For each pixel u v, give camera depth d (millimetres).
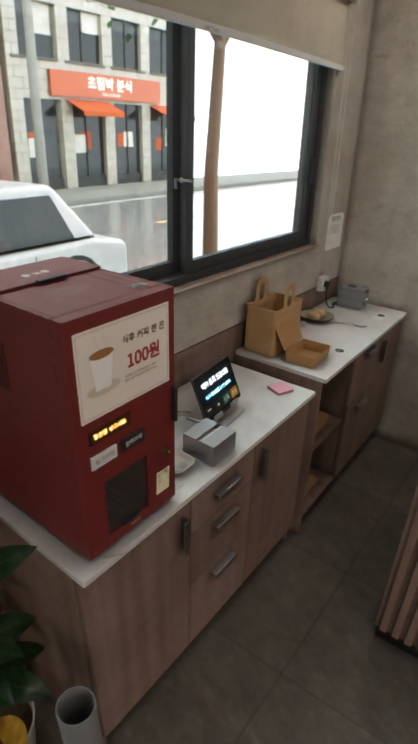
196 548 1554
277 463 1904
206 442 1487
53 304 953
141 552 1294
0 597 1507
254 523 1900
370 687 1706
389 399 3070
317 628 1924
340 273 2978
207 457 1497
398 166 2557
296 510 2345
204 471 1478
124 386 1048
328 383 2440
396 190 2607
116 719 1468
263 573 2171
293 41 1850
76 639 1263
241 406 1835
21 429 1111
